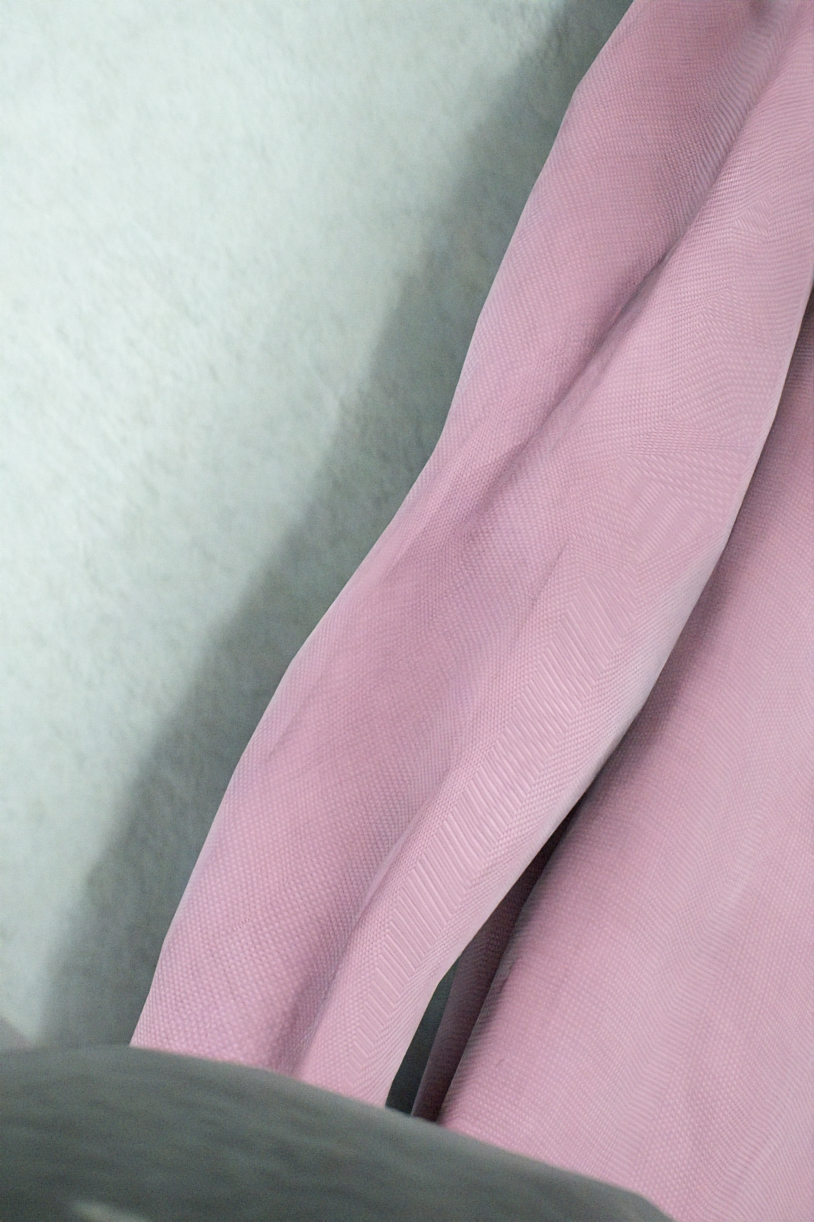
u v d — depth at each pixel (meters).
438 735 0.476
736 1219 0.541
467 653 0.486
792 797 0.564
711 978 0.537
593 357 0.514
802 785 0.568
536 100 0.600
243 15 0.527
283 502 0.538
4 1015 0.483
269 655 0.536
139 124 0.506
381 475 0.561
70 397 0.493
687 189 0.538
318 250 0.545
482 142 0.585
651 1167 0.518
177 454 0.515
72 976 0.496
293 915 0.459
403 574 0.490
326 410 0.548
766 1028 0.549
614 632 0.498
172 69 0.512
